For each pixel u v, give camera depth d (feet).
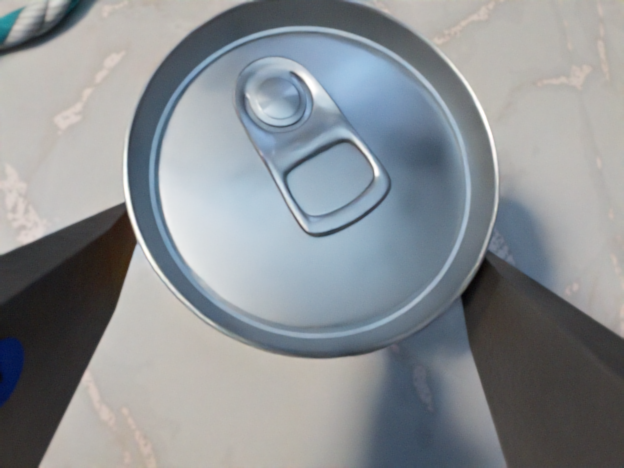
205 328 0.614
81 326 0.253
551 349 0.245
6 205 0.605
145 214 0.285
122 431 0.577
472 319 0.321
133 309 0.605
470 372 0.656
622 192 0.745
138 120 0.287
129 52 0.666
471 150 0.332
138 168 0.289
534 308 0.259
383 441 0.621
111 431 0.576
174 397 0.593
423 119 0.334
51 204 0.613
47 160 0.623
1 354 0.188
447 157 0.331
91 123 0.640
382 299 0.306
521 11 0.779
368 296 0.305
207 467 0.584
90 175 0.628
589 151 0.750
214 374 0.605
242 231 0.300
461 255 0.315
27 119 0.629
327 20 0.332
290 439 0.605
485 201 0.317
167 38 0.679
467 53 0.749
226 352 0.613
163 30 0.680
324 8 0.324
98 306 0.269
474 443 0.639
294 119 0.316
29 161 0.619
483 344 0.305
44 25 0.634
